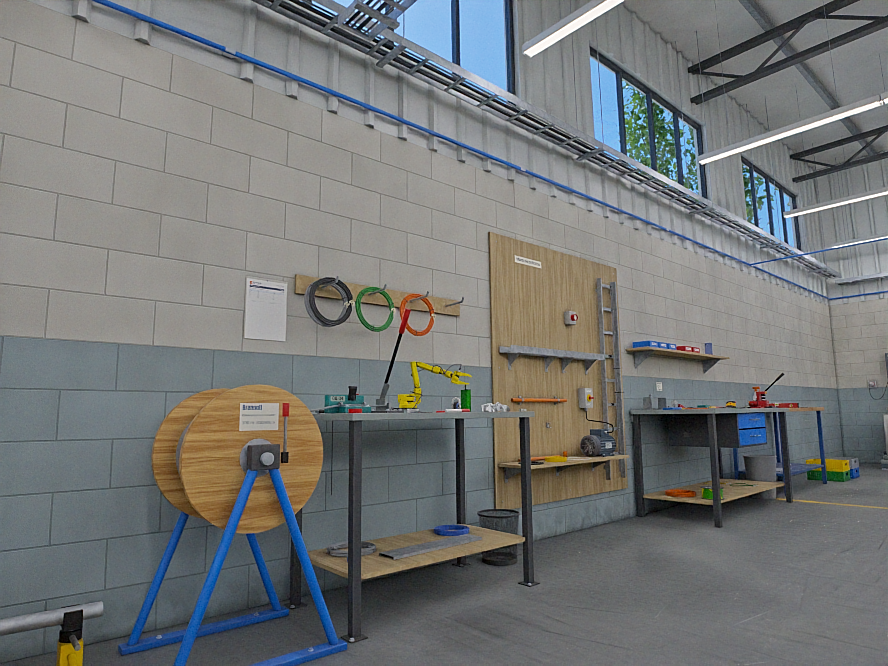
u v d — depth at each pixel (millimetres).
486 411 2978
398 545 2808
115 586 2244
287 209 2943
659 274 5519
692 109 6497
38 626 1565
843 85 7067
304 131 3061
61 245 2253
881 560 3202
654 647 2105
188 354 2536
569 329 4414
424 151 3631
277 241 2886
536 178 4381
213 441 1969
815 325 8723
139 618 2131
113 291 2362
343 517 2959
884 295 8751
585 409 4379
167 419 2218
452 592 2809
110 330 2338
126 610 2259
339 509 2949
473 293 3782
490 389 3788
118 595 2247
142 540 2329
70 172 2301
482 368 3760
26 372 2130
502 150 4147
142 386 2396
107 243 2366
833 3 5425
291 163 2987
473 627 2342
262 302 2792
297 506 2147
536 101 4496
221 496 1965
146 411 2396
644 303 5262
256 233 2815
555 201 4511
